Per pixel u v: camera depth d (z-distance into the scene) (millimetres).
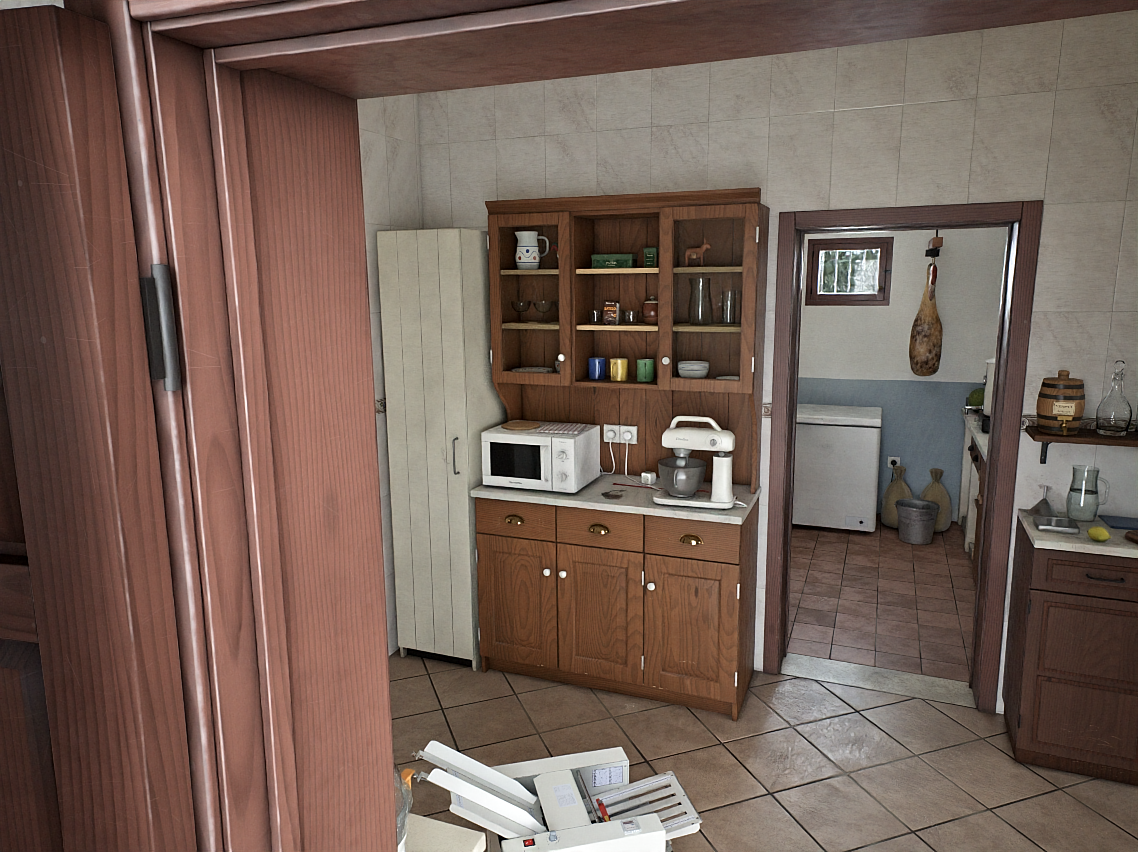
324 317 817
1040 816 2777
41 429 617
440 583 3754
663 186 3542
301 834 834
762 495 3618
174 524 680
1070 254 3033
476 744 3201
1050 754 3028
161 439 669
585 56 685
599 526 3383
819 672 3752
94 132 579
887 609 4448
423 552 3759
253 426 718
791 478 3736
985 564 3380
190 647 699
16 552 672
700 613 3299
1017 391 3162
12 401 620
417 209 3956
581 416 3860
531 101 3699
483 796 2177
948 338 5811
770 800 2852
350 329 857
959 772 3012
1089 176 2971
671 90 3460
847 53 3189
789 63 3272
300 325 785
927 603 4527
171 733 674
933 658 3887
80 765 669
